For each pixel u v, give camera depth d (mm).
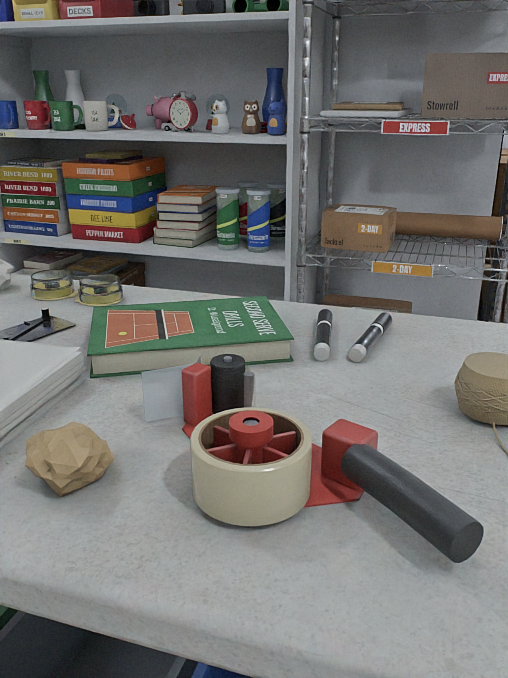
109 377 696
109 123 2167
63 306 921
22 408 584
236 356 606
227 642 380
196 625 385
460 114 1754
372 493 455
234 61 2211
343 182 2264
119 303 933
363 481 460
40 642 1088
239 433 458
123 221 2205
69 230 2380
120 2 2048
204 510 463
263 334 733
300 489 459
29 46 2412
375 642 363
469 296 2268
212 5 1894
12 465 534
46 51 2418
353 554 432
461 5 1956
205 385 582
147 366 705
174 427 593
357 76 2123
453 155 2117
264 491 439
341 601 392
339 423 509
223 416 504
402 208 2231
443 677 344
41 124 2221
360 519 467
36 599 423
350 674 358
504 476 518
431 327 838
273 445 484
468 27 1971
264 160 2303
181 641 393
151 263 2607
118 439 573
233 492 440
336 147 2228
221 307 823
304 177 1845
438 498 417
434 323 852
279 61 2163
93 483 510
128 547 439
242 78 2223
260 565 422
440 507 409
